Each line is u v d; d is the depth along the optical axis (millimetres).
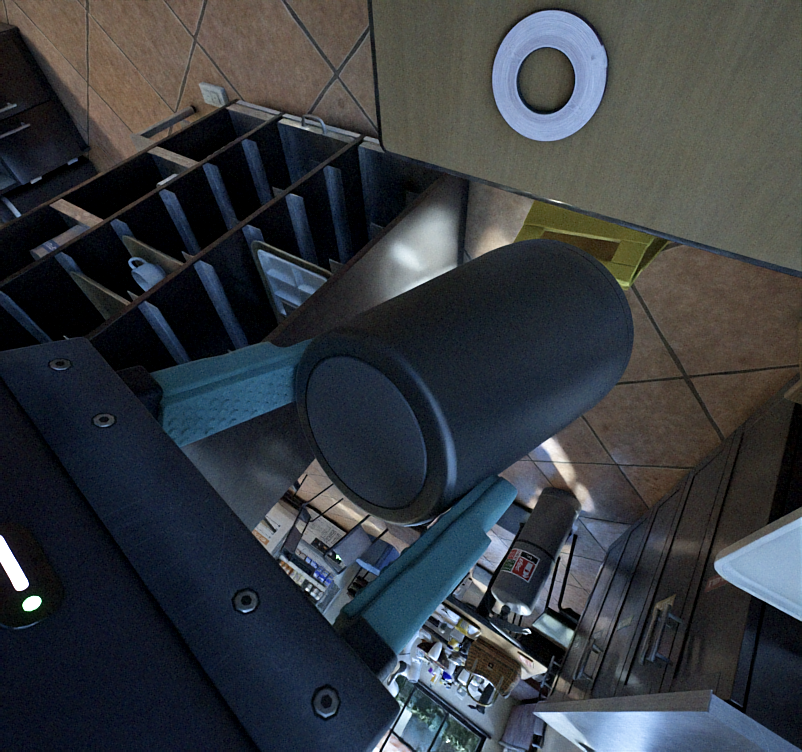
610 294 186
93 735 60
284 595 83
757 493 1038
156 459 96
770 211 396
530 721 4378
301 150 1587
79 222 1258
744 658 789
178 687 67
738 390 1371
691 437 1606
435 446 124
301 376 156
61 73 2333
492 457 138
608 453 1936
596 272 189
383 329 132
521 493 2646
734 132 373
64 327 1236
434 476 129
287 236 1318
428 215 1253
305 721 69
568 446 2063
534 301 160
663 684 1002
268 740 66
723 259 1140
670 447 1699
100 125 2473
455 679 3800
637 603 1454
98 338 973
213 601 78
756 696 757
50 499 82
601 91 400
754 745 729
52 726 60
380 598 101
